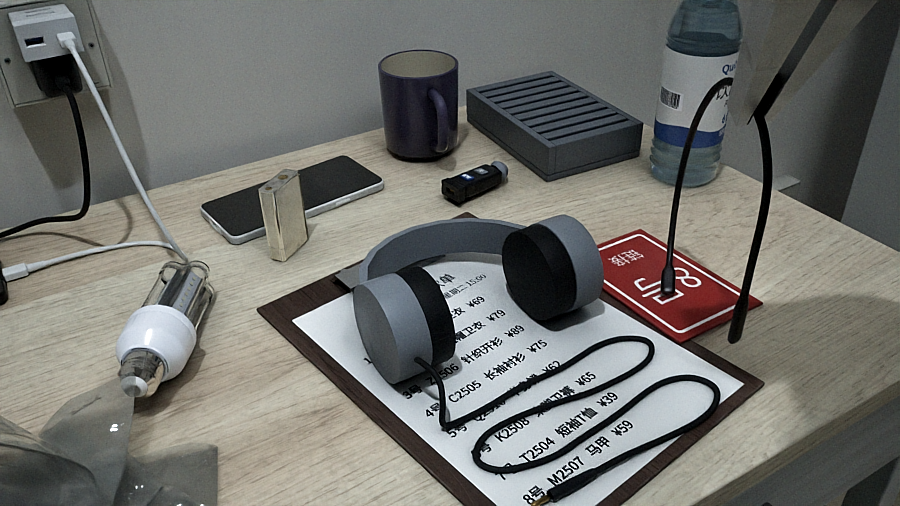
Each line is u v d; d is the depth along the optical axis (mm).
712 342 564
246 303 614
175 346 521
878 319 582
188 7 738
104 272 654
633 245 664
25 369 556
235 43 778
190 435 501
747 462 473
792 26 381
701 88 692
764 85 419
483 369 540
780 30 382
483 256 654
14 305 619
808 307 595
